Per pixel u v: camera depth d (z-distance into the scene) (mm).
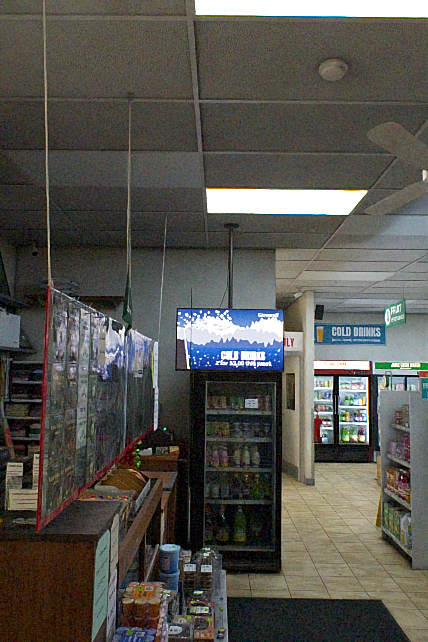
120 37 2115
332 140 3025
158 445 4583
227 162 3358
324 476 8831
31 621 1472
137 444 3200
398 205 2998
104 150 3193
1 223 4837
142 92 2533
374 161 3304
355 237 5149
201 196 4022
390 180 3623
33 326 5581
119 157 3287
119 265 5637
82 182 3733
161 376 5518
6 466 1807
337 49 2169
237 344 4628
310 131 2916
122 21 2019
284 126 2862
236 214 4463
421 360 11179
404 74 2342
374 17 1960
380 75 2353
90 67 2326
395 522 5148
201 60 2264
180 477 5054
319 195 3928
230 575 4441
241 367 4608
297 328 9305
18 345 5051
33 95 2574
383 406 5646
